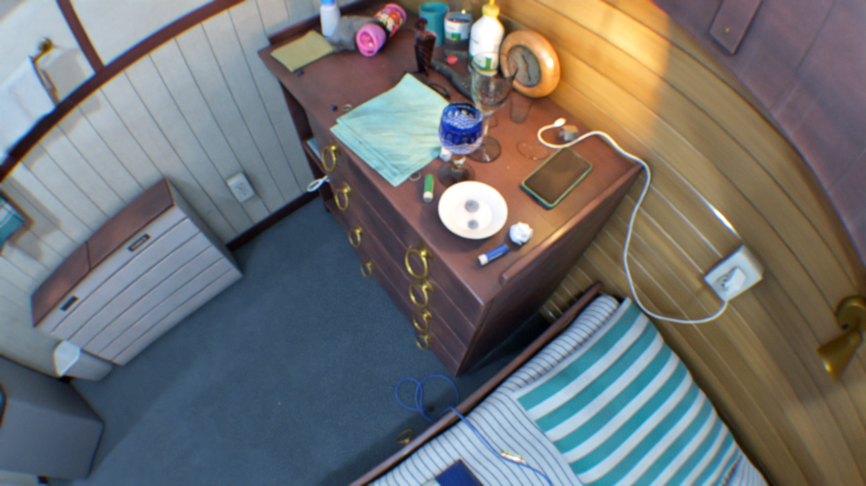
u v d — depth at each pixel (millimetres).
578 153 682
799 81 218
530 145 687
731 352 667
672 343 845
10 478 656
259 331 1369
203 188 1190
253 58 965
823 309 406
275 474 1120
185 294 1289
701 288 676
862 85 142
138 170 937
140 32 647
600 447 632
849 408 370
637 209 733
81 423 969
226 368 1293
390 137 685
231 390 1254
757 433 666
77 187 786
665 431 628
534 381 733
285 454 1158
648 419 646
